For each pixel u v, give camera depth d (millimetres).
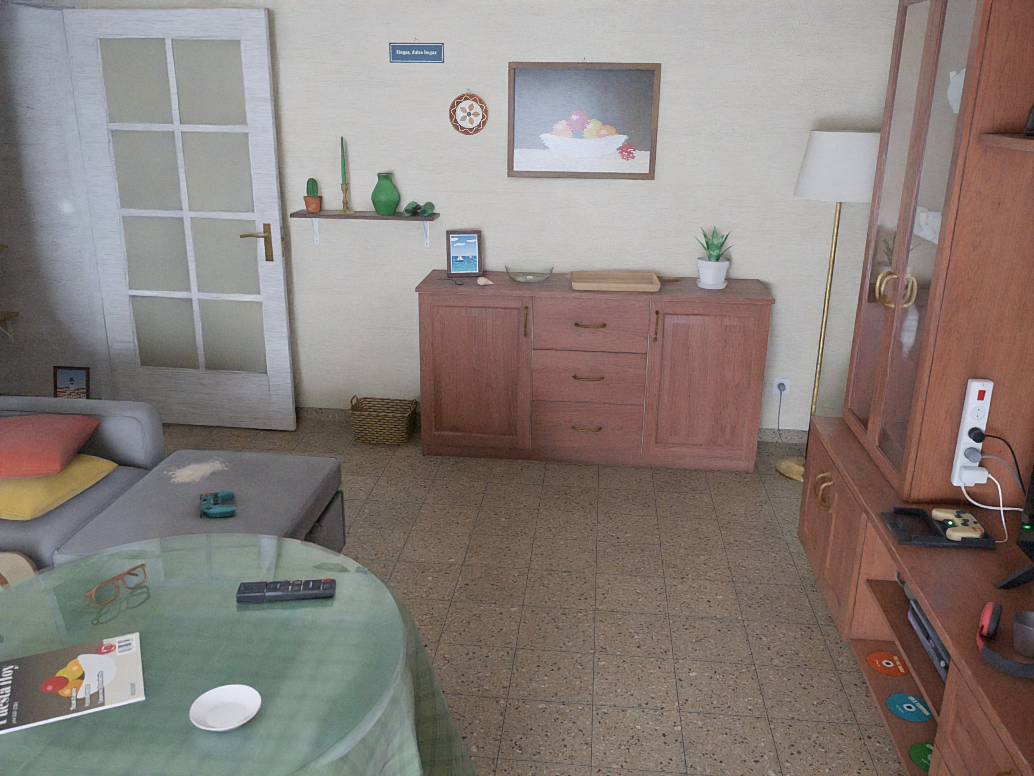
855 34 3954
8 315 4700
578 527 3657
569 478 4117
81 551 2557
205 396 4629
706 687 2685
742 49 4019
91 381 4869
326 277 4550
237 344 4531
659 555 3444
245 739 1392
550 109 4178
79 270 4674
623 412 4152
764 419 4552
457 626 2975
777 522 3719
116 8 4238
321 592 1761
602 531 3626
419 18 4116
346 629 1672
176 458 3172
